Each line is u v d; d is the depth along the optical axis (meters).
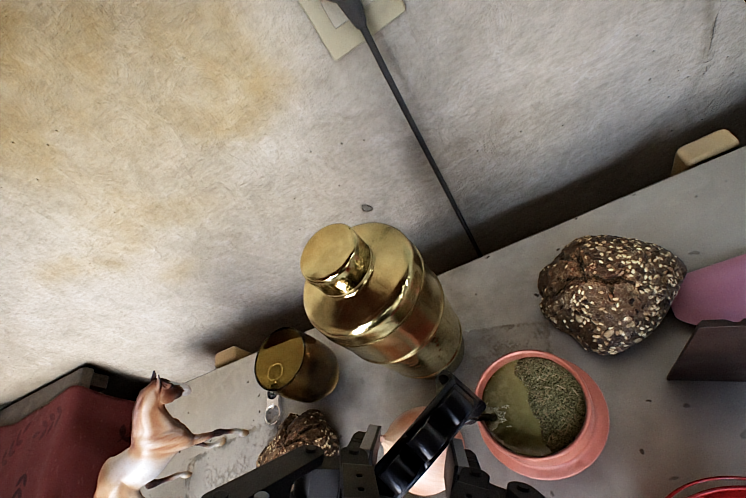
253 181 0.447
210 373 0.603
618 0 0.332
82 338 0.689
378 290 0.246
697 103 0.435
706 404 0.284
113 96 0.345
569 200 0.549
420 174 0.472
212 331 0.730
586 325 0.328
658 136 0.470
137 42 0.311
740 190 0.329
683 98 0.427
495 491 0.151
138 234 0.492
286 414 0.490
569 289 0.335
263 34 0.319
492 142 0.445
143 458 0.422
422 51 0.348
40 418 0.746
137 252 0.520
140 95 0.347
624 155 0.489
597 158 0.488
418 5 0.316
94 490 0.681
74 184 0.416
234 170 0.430
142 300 0.615
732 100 0.437
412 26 0.329
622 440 0.301
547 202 0.547
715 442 0.273
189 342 0.755
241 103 0.366
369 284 0.249
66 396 0.720
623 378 0.318
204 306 0.654
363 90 0.372
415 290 0.252
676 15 0.348
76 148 0.382
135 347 0.743
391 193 0.493
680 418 0.288
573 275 0.337
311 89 0.364
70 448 0.674
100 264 0.530
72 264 0.522
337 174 0.455
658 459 0.285
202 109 0.366
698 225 0.335
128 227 0.480
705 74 0.404
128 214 0.462
